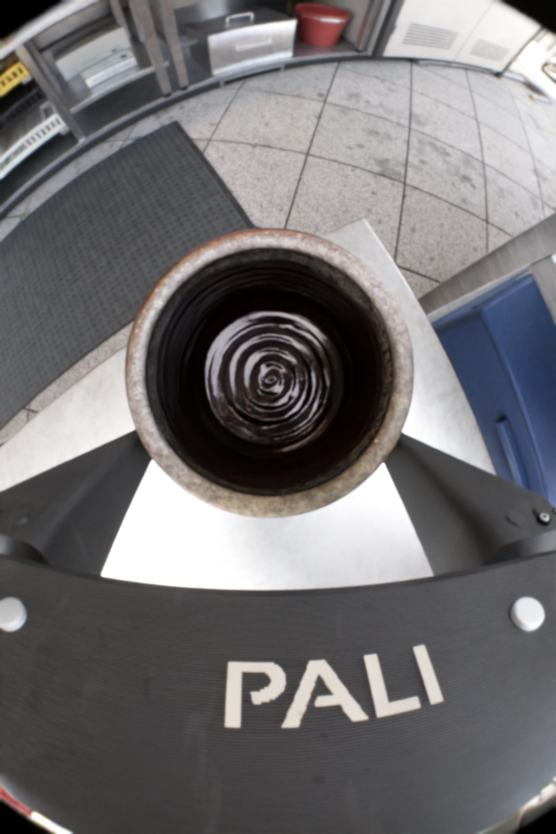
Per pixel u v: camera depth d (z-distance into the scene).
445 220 1.047
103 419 0.171
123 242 0.988
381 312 0.097
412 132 1.015
